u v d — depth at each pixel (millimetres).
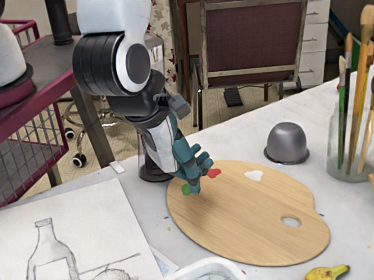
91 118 1193
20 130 2545
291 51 1724
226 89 2652
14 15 2511
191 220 674
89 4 479
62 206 731
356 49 2509
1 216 720
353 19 2870
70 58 963
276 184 734
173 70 2491
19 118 758
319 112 946
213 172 775
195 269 448
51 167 1250
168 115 573
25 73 807
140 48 487
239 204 697
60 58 969
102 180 795
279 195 708
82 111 1188
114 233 664
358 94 651
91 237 661
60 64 936
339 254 599
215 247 621
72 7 2462
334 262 588
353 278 562
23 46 1177
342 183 730
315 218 656
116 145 2310
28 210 729
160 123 571
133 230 666
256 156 820
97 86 491
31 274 607
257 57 1735
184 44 2425
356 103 661
